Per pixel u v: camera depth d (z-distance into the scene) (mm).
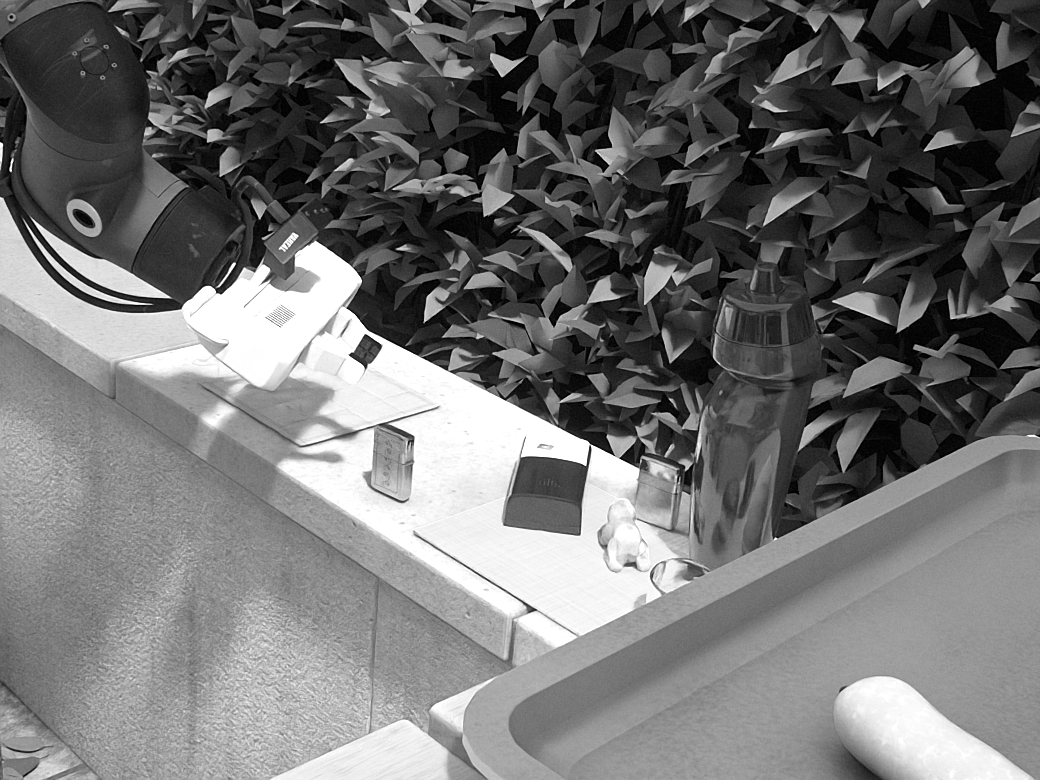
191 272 1207
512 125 1752
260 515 1390
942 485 565
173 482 1493
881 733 416
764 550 506
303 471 1293
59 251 1734
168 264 1207
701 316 1509
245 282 1211
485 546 1193
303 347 1184
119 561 1611
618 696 444
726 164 1458
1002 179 1414
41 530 1734
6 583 1836
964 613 516
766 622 491
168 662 1578
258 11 1955
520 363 1590
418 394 1451
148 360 1477
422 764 423
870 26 1310
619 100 1651
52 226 1213
